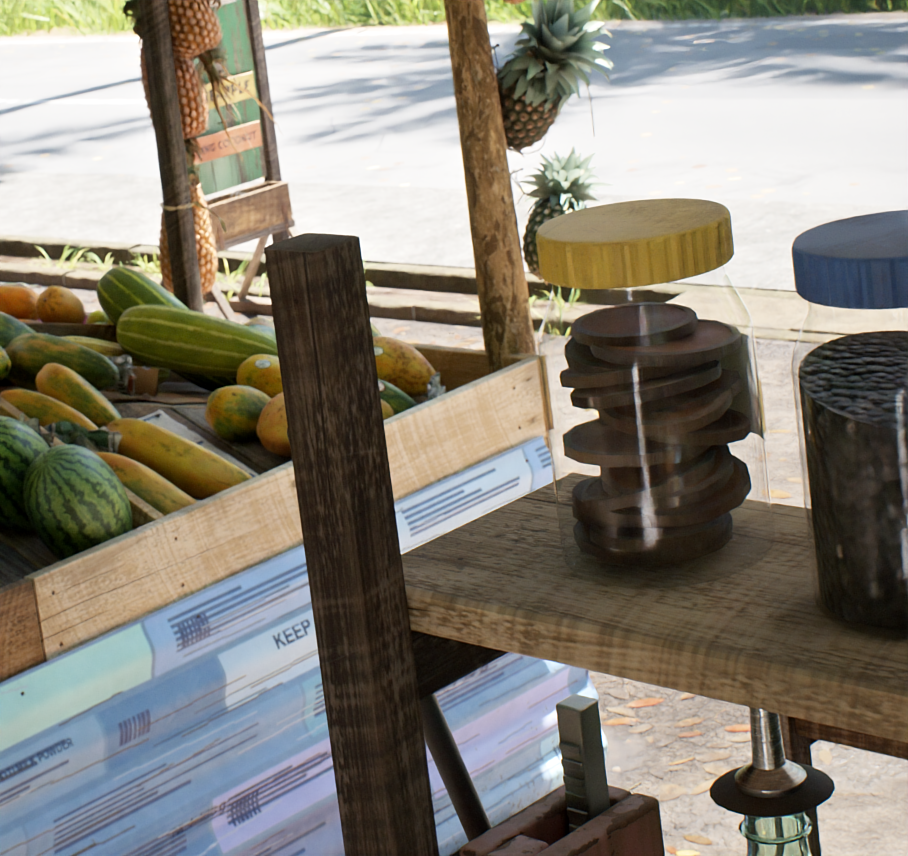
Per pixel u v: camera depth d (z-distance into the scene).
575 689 4.543
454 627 1.090
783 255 8.305
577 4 15.909
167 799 3.879
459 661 1.140
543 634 1.050
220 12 8.548
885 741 3.022
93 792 3.772
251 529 4.034
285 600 4.065
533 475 4.485
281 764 4.029
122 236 10.439
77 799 3.752
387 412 4.364
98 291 4.924
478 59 4.508
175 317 4.671
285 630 4.063
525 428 4.502
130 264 10.159
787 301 7.694
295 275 1.073
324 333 1.067
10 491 3.914
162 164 5.282
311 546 1.103
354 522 1.081
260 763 4.005
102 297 4.910
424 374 4.565
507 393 4.465
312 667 4.103
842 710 0.940
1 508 3.933
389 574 1.098
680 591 1.055
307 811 4.061
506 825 1.501
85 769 3.776
